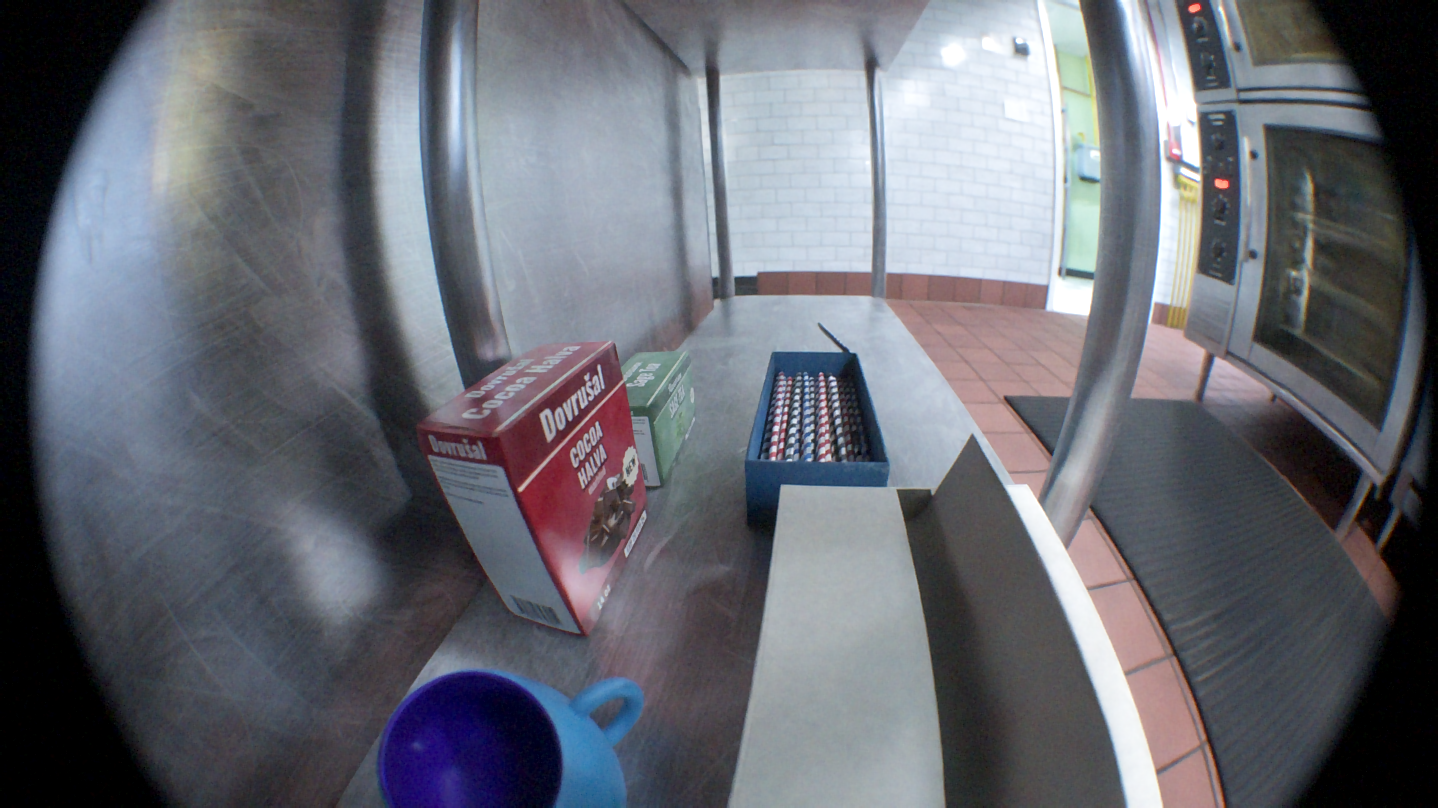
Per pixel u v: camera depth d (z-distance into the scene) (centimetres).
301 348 14.7
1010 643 11.1
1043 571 11.2
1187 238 140.7
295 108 10.0
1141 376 103.0
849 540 20.0
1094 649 10.7
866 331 73.2
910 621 14.9
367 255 18.8
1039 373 111.5
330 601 14.9
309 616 13.0
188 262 6.2
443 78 15.3
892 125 170.3
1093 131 257.2
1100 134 12.8
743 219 206.5
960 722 11.1
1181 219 134.1
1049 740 6.8
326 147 13.4
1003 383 106.3
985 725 9.9
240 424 10.5
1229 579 27.0
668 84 70.4
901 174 180.6
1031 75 136.3
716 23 55.6
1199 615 26.0
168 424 5.7
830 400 40.9
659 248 73.4
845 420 37.0
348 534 17.5
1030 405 90.8
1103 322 15.9
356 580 17.4
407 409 23.4
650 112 63.3
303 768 7.2
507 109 29.4
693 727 16.0
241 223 9.1
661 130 69.5
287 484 13.4
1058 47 224.2
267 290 11.8
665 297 78.0
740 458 38.5
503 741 13.6
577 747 10.5
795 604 16.6
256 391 11.6
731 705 17.1
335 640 14.3
